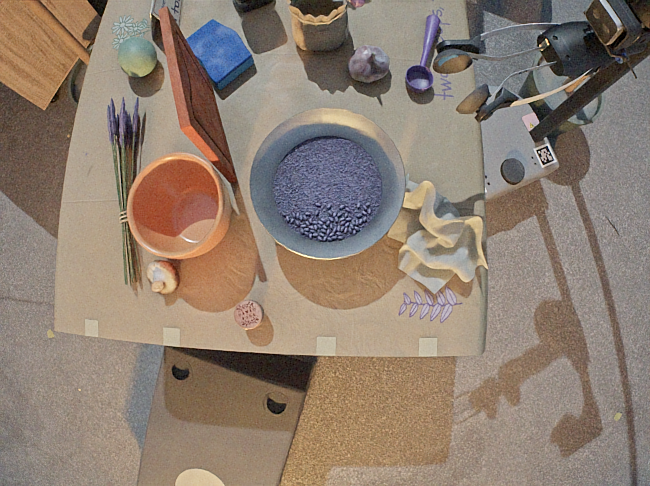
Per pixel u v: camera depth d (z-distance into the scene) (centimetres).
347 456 121.8
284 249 55.6
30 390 123.7
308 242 49.0
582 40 35.8
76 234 56.0
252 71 58.0
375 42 58.4
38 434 122.0
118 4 59.9
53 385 124.0
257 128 57.2
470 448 121.6
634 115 132.1
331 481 121.0
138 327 54.7
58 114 133.5
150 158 56.9
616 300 125.5
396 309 54.7
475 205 56.0
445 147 56.7
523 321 125.3
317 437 122.5
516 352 124.4
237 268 55.4
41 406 123.1
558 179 129.6
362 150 51.1
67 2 106.2
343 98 57.5
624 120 131.9
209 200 55.4
